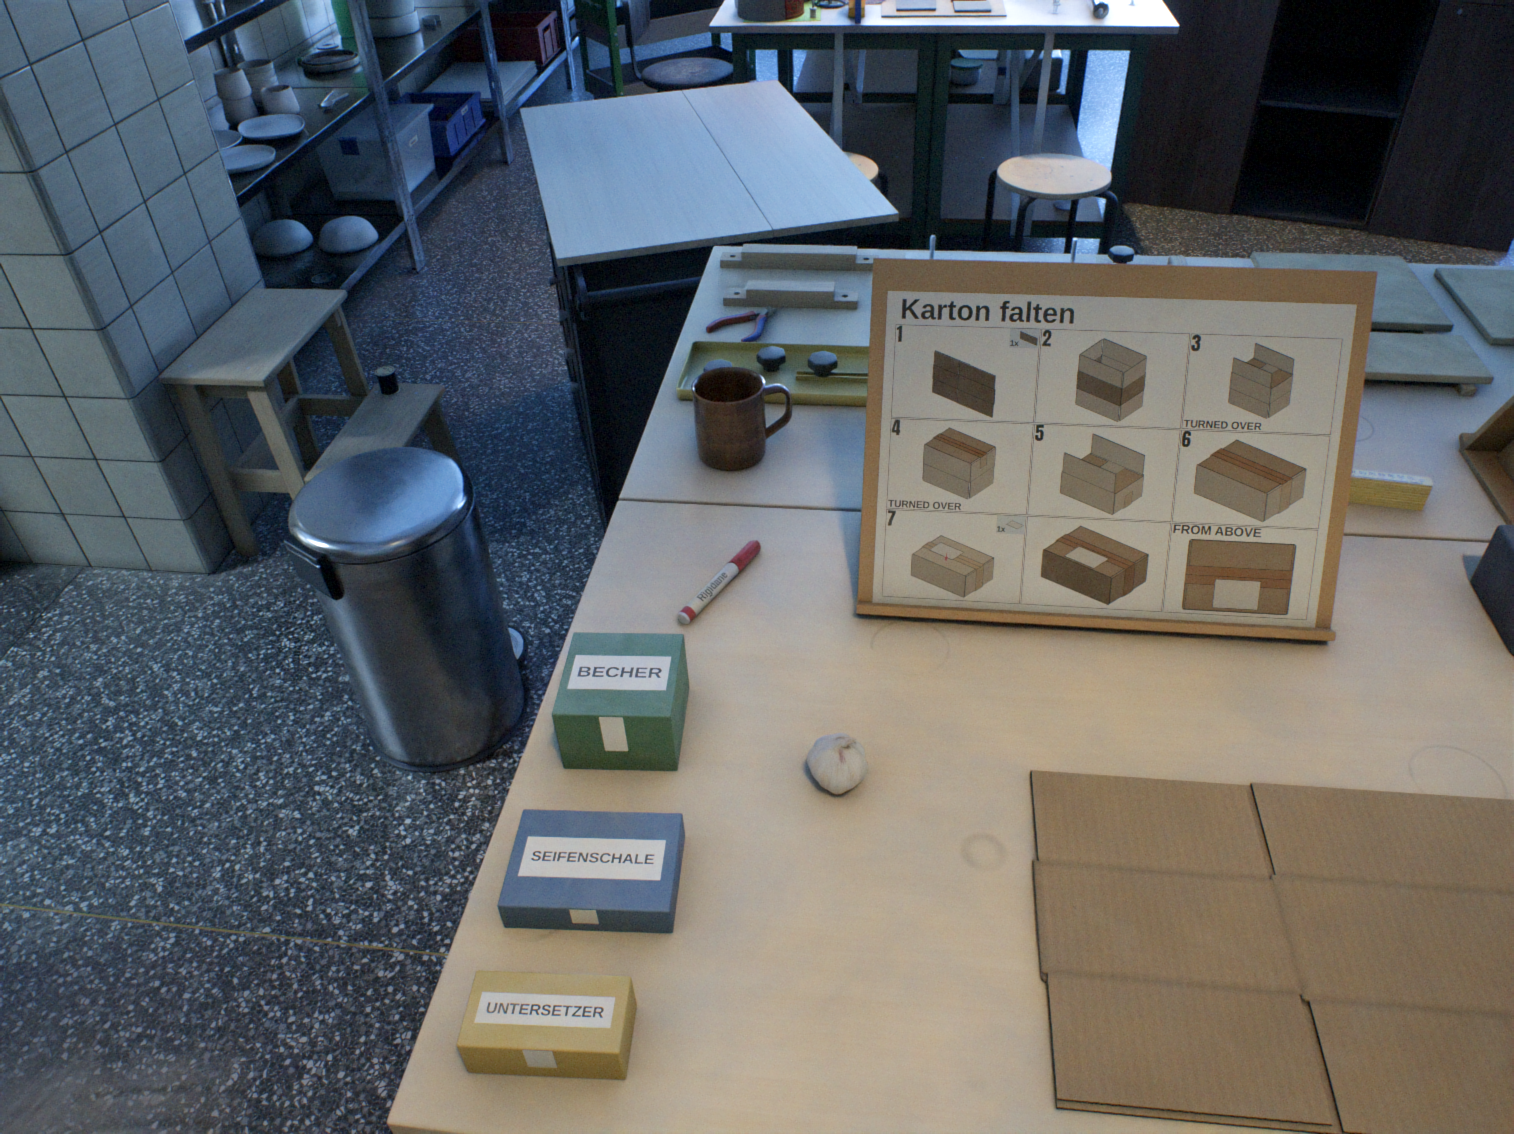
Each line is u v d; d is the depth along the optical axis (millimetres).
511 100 4468
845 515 1213
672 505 1238
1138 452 1018
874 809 903
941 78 3044
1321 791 890
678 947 811
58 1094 1536
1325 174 4005
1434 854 839
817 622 1080
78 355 2091
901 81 4390
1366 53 3863
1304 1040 731
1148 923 804
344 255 3314
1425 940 783
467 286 3546
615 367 2120
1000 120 3981
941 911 827
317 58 3533
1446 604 1068
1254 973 770
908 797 911
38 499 2352
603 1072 728
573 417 2899
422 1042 760
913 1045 747
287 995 1647
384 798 1935
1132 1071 720
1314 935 791
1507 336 1450
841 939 812
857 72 4507
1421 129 3390
